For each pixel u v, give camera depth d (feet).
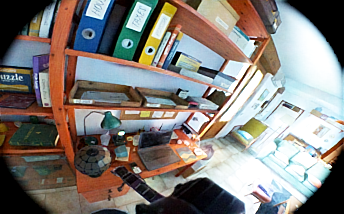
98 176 1.865
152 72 2.612
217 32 1.567
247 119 10.645
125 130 3.500
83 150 1.519
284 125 17.461
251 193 3.960
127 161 2.516
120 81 2.391
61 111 1.268
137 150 2.975
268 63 4.738
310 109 10.629
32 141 1.362
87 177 1.766
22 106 1.024
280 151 7.437
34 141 1.383
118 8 1.381
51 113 1.213
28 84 1.248
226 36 1.674
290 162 6.515
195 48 2.657
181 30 2.026
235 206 0.311
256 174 6.150
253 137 8.973
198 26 1.576
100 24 0.889
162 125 4.244
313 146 9.586
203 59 3.023
